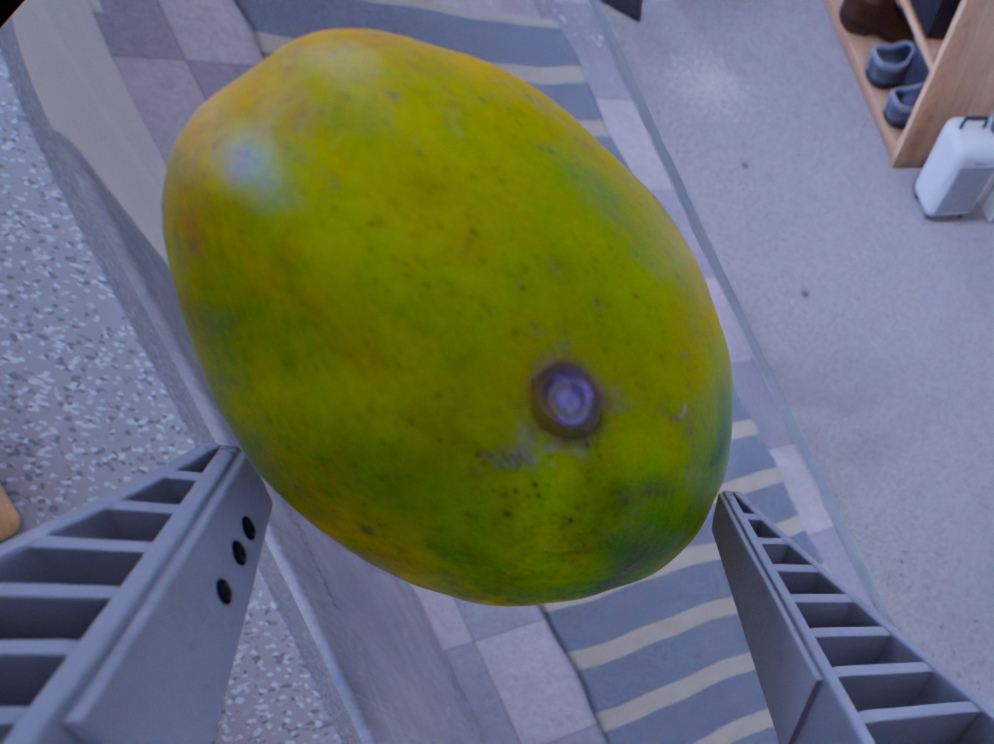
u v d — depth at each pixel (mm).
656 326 87
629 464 90
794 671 98
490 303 73
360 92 69
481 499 84
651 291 86
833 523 1536
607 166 86
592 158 84
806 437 1557
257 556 95
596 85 1528
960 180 1771
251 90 70
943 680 98
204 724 77
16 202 314
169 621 72
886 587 1557
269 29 1255
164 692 70
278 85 70
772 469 1487
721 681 1338
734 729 1328
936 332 1806
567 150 80
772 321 1590
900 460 1658
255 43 1251
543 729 1190
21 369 301
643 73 1588
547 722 1196
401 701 515
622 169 89
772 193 1674
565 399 83
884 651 106
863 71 1831
